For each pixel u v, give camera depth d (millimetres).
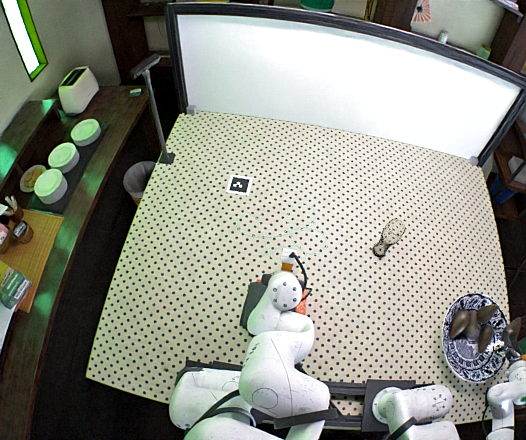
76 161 1384
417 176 1434
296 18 1059
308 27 1118
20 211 1205
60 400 1418
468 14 1815
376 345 1037
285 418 415
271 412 425
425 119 1387
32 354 937
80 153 1433
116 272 1130
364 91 1335
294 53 1235
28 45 1414
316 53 1217
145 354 986
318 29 1119
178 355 995
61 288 1107
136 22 2226
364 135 1548
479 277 1176
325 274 1170
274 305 690
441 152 1534
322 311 1098
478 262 1213
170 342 1015
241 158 1429
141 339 1011
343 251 1220
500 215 2033
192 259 1176
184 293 1108
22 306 1025
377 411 867
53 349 1574
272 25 1134
